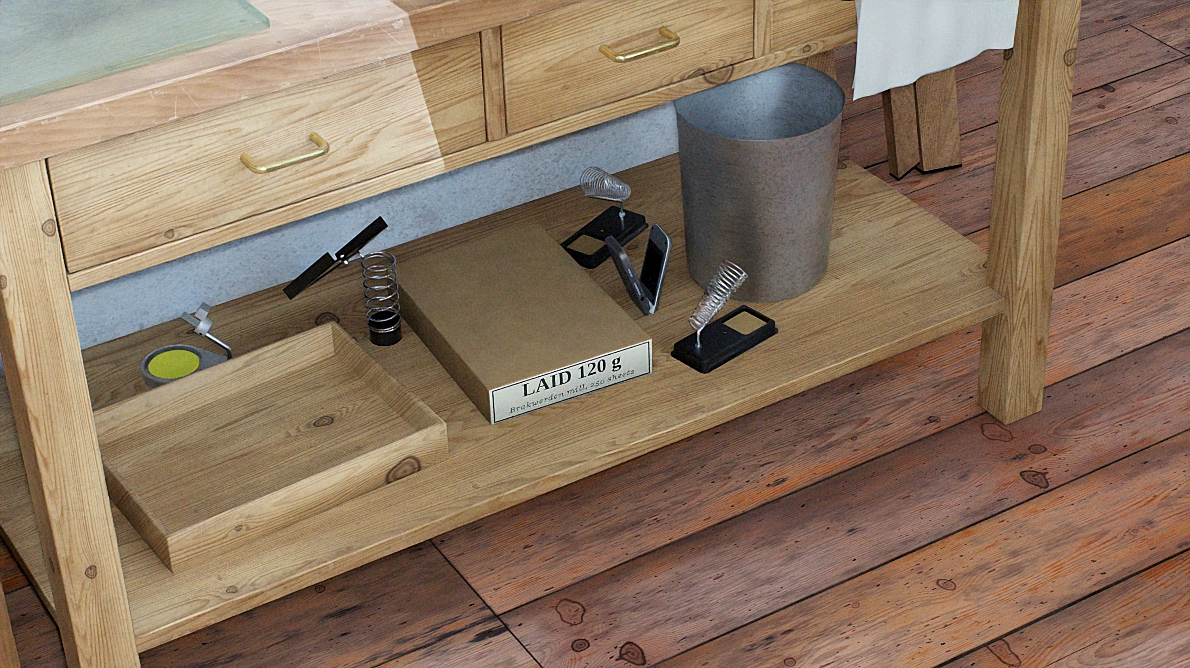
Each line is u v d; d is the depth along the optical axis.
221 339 2.754
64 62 2.014
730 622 2.572
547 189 3.051
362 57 2.071
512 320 2.677
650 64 2.281
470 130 2.202
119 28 2.067
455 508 2.466
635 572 2.650
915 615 2.572
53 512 2.155
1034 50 2.574
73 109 1.942
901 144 3.312
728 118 2.839
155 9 2.097
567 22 2.201
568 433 2.573
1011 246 2.731
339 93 2.102
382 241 2.946
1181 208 3.287
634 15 2.241
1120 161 3.403
